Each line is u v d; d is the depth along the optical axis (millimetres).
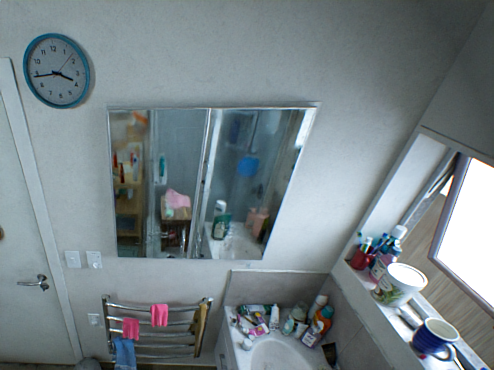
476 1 817
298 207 1264
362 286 1259
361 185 1185
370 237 1240
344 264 1375
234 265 1500
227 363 1658
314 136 1071
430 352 984
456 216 1126
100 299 1726
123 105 1031
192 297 1674
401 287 1091
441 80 941
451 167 1071
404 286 1083
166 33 896
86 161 1175
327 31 875
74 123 1082
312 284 1546
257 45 905
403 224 1217
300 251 1420
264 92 987
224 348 1726
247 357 1454
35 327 1953
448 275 1226
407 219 1199
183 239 1326
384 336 1153
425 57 904
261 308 1632
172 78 973
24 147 1138
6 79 988
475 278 1115
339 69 935
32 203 1302
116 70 966
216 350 1920
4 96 1022
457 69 898
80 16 879
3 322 1934
